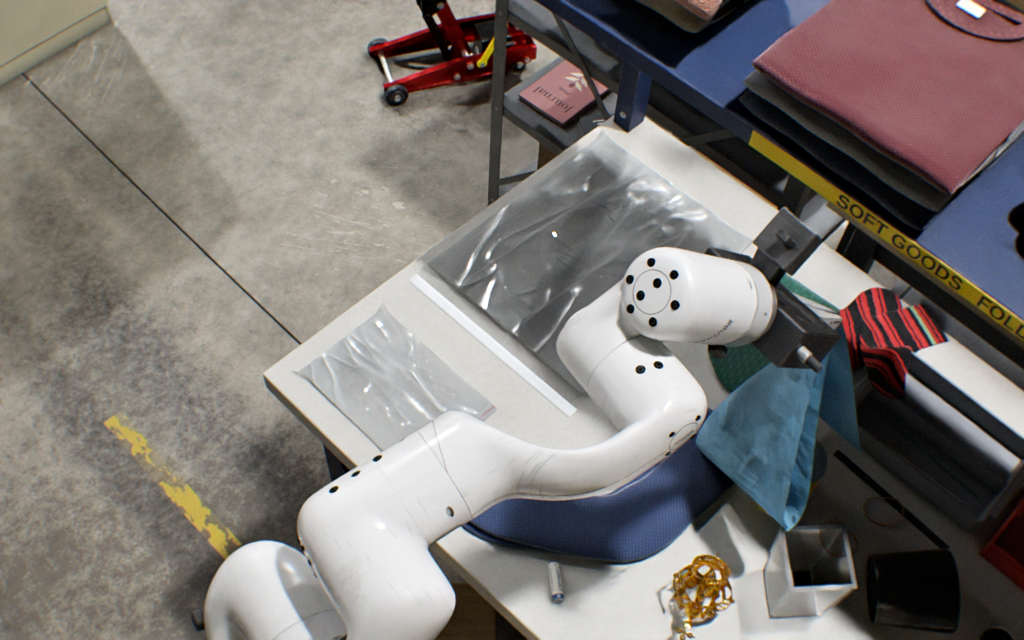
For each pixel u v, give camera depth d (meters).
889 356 1.505
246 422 2.454
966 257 1.024
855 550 1.382
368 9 3.259
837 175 1.073
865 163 1.029
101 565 2.241
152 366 2.523
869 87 1.034
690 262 0.850
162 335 2.572
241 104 3.011
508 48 3.039
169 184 2.836
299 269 2.701
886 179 1.019
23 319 2.576
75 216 2.762
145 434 2.422
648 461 0.866
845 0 1.108
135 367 2.519
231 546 2.285
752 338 0.939
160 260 2.696
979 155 0.990
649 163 1.743
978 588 1.360
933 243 1.031
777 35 1.188
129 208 2.785
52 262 2.676
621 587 1.344
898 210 1.029
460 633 1.479
